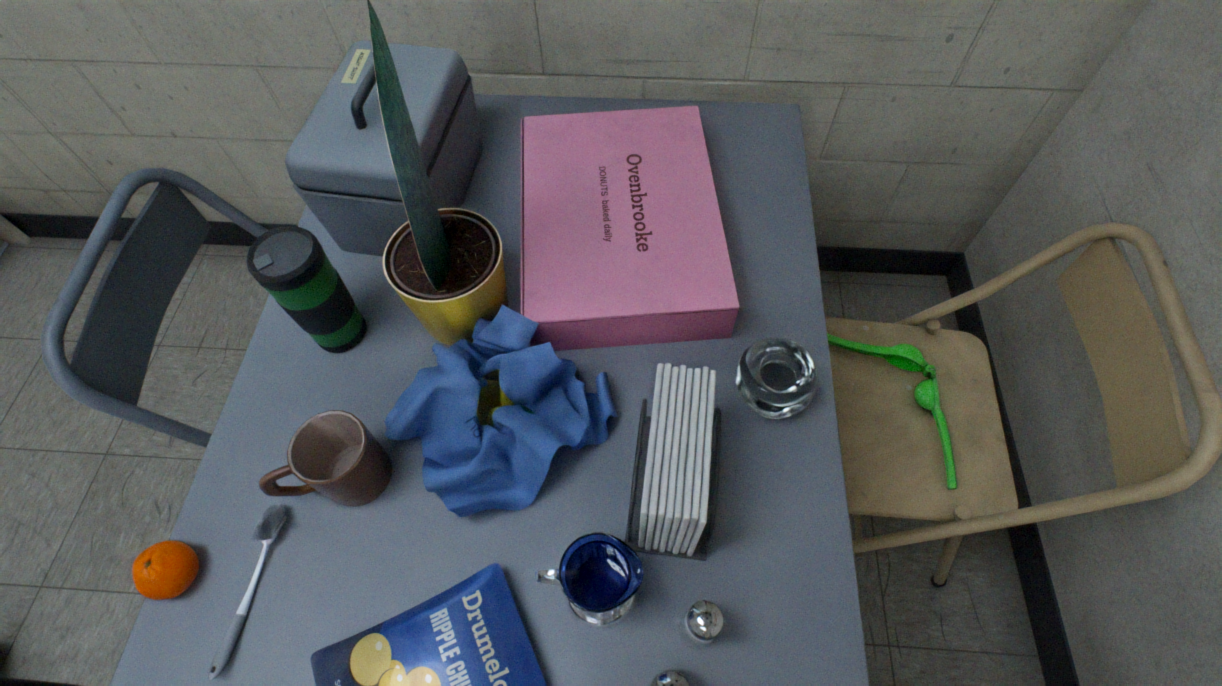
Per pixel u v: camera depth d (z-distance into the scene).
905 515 0.991
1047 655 1.263
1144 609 1.038
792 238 0.908
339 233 0.868
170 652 0.649
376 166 0.757
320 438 0.702
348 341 0.812
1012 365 1.441
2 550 1.431
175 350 1.688
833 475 0.732
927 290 1.747
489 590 0.646
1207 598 0.925
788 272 0.878
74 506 1.479
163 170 0.975
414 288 0.729
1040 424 1.330
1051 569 1.273
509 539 0.701
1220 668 0.899
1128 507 1.082
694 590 0.671
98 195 1.719
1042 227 1.356
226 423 0.777
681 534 0.606
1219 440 0.707
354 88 0.829
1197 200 0.974
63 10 1.240
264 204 1.706
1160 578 1.009
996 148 1.382
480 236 0.767
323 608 0.668
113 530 1.450
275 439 0.765
